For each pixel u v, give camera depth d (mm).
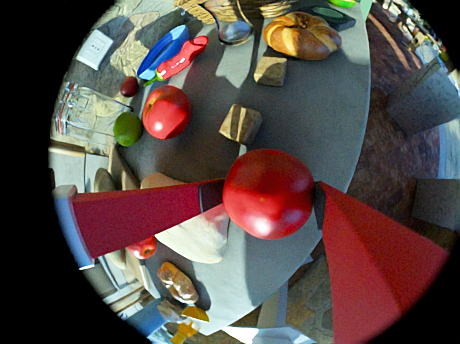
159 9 110
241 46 140
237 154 121
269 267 101
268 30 106
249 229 62
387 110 821
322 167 105
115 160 165
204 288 110
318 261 792
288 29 95
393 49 802
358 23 109
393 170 777
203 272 114
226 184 69
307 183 65
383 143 830
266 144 117
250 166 66
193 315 78
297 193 60
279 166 64
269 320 235
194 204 63
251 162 67
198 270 115
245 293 100
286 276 96
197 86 144
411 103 494
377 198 793
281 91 120
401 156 762
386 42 837
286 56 124
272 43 110
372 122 873
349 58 108
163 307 74
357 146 100
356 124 102
